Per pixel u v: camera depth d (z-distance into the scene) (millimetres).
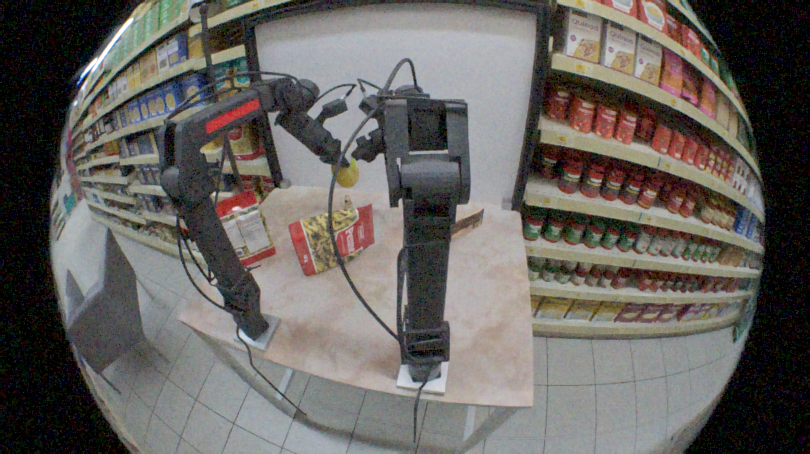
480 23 610
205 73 1010
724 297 993
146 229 1970
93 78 959
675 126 764
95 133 1338
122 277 1151
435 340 439
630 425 969
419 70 724
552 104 892
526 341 575
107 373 1009
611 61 649
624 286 1223
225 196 1345
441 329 433
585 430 1038
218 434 1025
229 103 390
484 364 543
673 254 1018
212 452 927
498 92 720
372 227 772
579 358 1371
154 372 1204
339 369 541
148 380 1142
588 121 808
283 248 804
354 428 1165
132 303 1148
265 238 736
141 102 1089
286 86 493
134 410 910
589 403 1152
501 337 588
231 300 510
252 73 423
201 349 1413
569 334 1467
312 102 578
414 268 369
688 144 708
